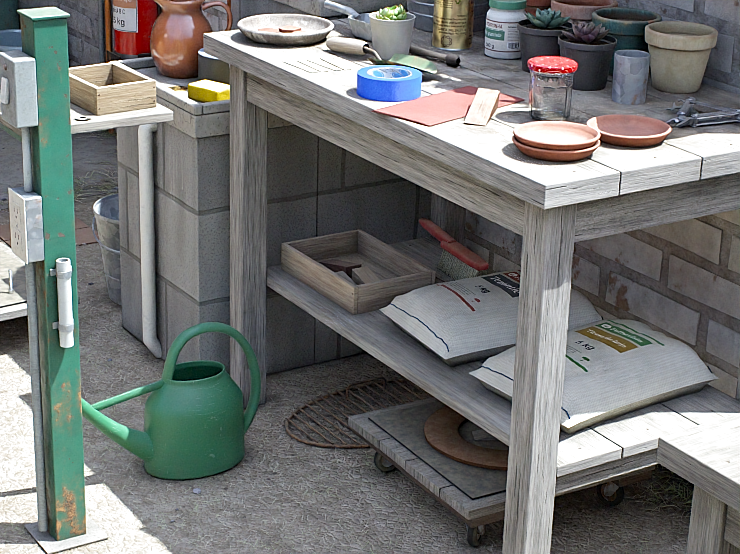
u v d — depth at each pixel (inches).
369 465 132.85
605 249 136.06
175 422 127.60
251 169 134.39
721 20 120.36
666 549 121.74
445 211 146.84
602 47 116.91
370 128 112.96
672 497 128.78
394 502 127.23
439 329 122.73
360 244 143.31
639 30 120.48
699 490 89.57
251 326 139.43
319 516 124.85
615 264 135.54
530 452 106.11
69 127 109.77
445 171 109.42
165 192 143.85
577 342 117.59
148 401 128.76
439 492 120.10
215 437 129.23
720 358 126.68
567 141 103.48
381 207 149.23
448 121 109.73
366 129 117.07
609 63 118.39
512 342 123.81
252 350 131.44
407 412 131.18
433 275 134.50
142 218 145.51
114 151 211.87
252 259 137.29
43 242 111.28
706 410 116.65
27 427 137.45
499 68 124.04
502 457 123.31
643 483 131.33
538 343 103.34
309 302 133.61
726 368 126.28
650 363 116.23
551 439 106.68
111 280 162.39
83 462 118.87
